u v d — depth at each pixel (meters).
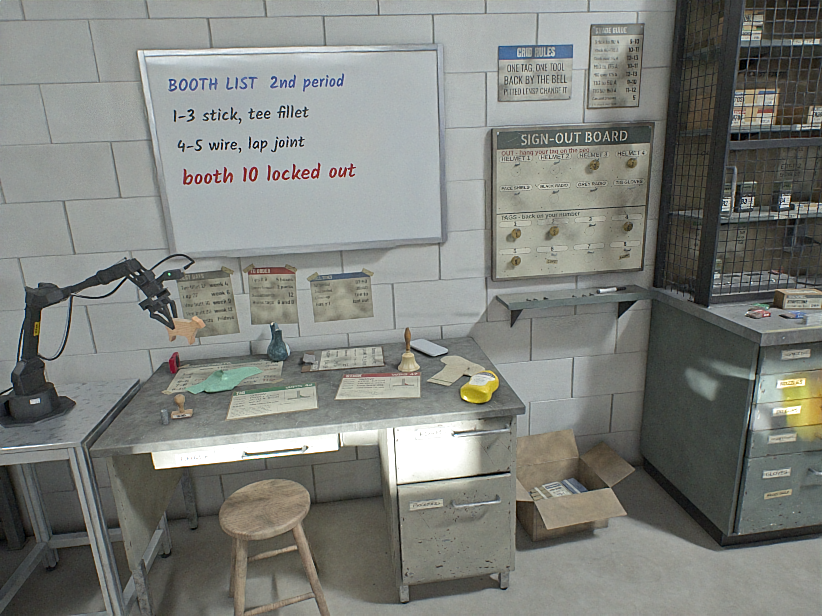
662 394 2.419
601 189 2.260
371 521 2.375
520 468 2.398
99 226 2.073
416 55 2.047
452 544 1.831
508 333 2.413
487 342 2.412
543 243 2.290
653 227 2.369
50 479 2.317
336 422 1.649
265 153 2.070
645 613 1.846
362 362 2.112
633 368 2.545
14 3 1.849
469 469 1.762
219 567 2.143
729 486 2.027
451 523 1.808
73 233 2.068
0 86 1.908
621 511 2.129
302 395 1.843
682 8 2.096
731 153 2.314
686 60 2.185
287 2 1.955
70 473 2.325
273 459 2.428
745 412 1.918
